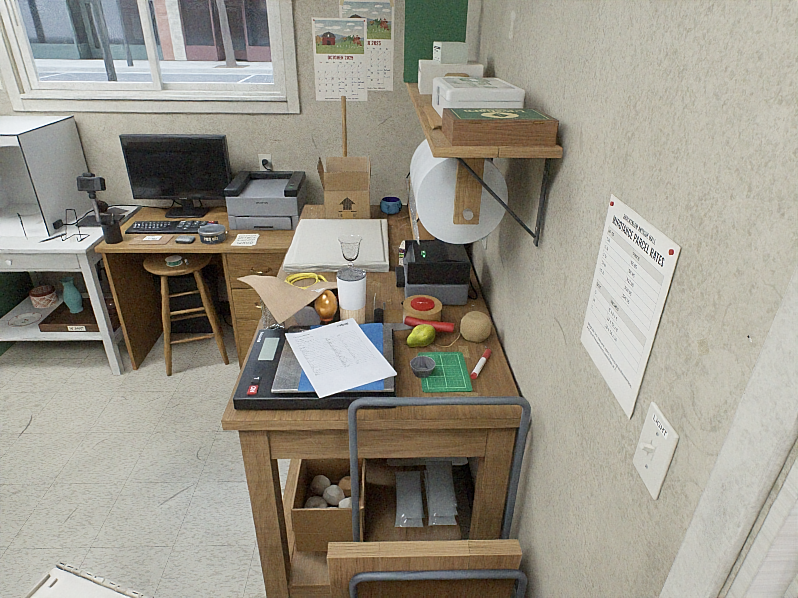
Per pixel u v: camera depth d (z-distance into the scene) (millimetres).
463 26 1900
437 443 1353
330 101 2850
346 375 1321
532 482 1288
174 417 2575
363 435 1333
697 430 619
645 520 740
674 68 666
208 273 3095
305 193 2993
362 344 1446
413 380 1406
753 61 525
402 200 3126
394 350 1530
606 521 868
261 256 2601
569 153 1034
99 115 2849
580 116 977
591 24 926
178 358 3012
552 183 1136
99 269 3204
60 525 2027
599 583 896
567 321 1046
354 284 1518
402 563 1213
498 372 1443
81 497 2145
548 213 1163
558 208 1098
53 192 2649
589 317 926
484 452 1373
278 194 2730
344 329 1510
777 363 476
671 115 673
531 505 1297
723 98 571
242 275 2647
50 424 2520
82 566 1879
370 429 1324
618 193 822
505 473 1398
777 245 494
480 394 1358
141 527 2025
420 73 1686
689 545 612
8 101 2803
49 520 2047
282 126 2905
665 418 684
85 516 2065
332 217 2430
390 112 2886
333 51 2730
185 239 2578
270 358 1414
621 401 804
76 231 2690
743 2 540
